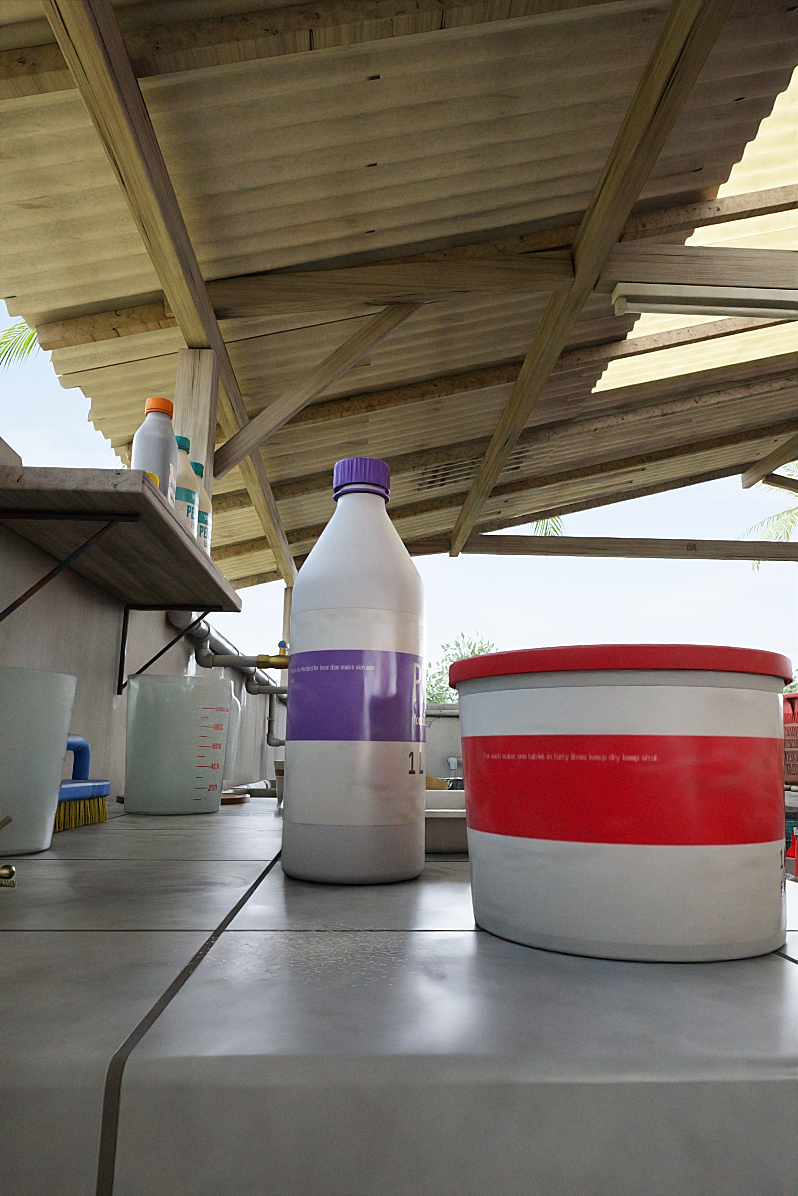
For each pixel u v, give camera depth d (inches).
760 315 82.94
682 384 141.84
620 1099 6.73
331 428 120.47
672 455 175.28
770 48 68.22
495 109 66.33
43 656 34.71
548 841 10.67
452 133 68.40
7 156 59.22
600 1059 6.87
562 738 10.72
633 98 64.48
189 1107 6.54
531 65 63.31
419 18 53.06
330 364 80.67
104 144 51.21
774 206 86.21
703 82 70.00
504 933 11.13
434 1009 8.09
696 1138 6.70
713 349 129.77
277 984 8.90
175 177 65.68
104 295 77.26
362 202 73.72
